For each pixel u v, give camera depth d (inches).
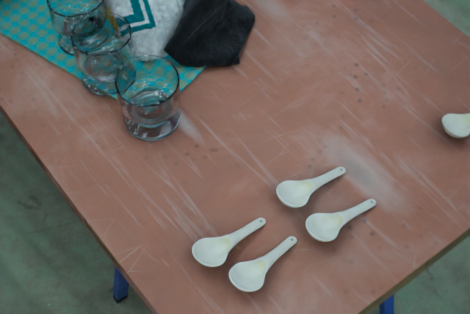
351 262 44.64
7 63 53.46
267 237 45.60
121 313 78.97
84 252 83.01
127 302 79.69
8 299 79.71
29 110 51.04
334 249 45.13
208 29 53.09
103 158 48.82
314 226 45.03
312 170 48.31
